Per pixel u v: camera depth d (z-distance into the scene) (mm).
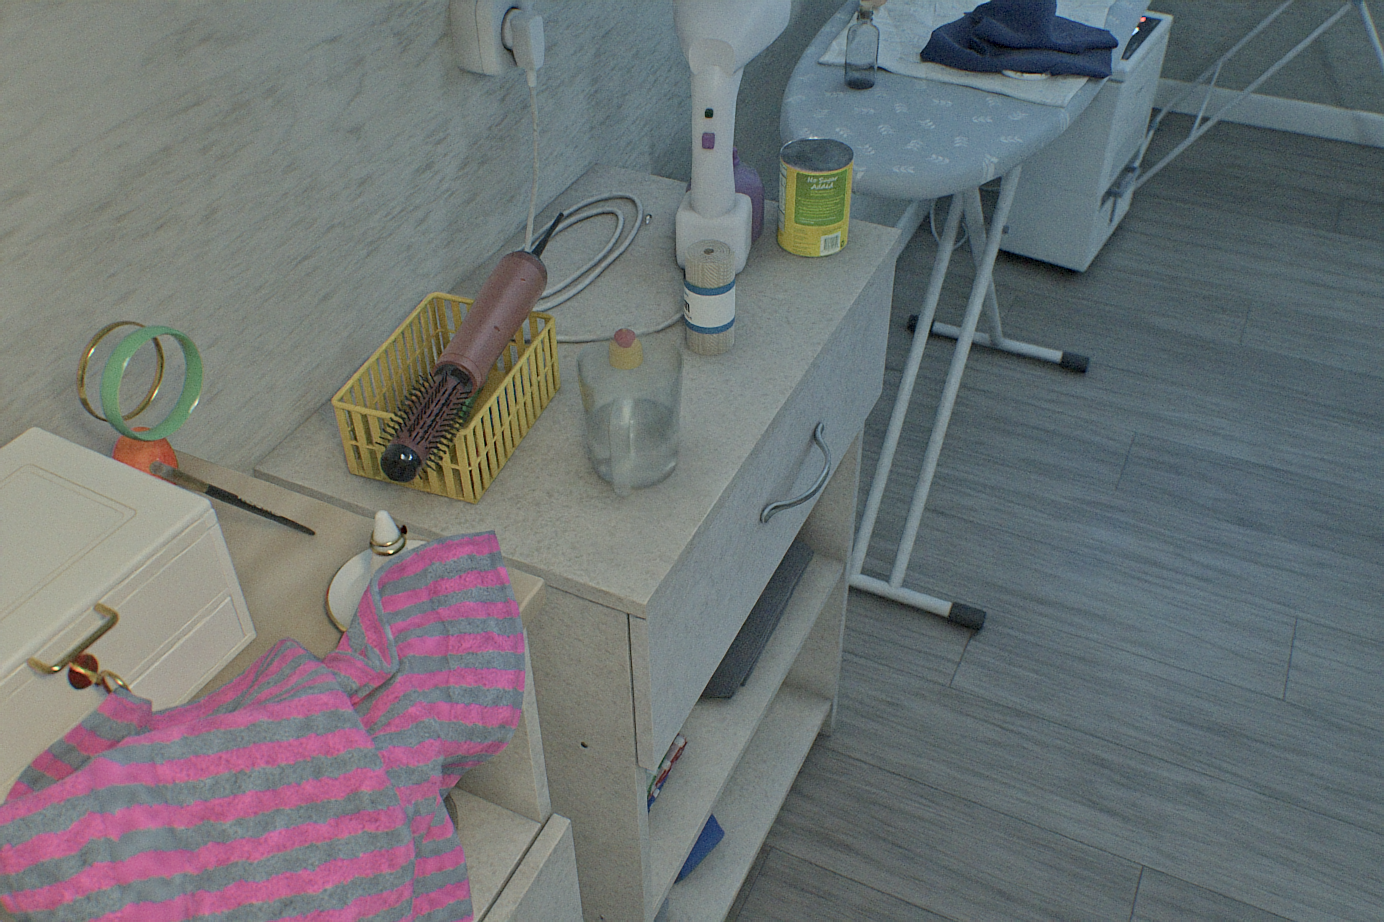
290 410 1141
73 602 695
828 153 1321
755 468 1150
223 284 1021
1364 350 2703
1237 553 2246
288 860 685
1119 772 1899
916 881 1767
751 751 1832
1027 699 2006
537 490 1080
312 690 721
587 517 1054
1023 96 1553
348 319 1181
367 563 874
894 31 1713
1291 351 2703
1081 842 1810
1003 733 1956
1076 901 1740
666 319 1273
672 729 1138
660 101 1653
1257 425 2516
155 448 918
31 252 849
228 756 682
